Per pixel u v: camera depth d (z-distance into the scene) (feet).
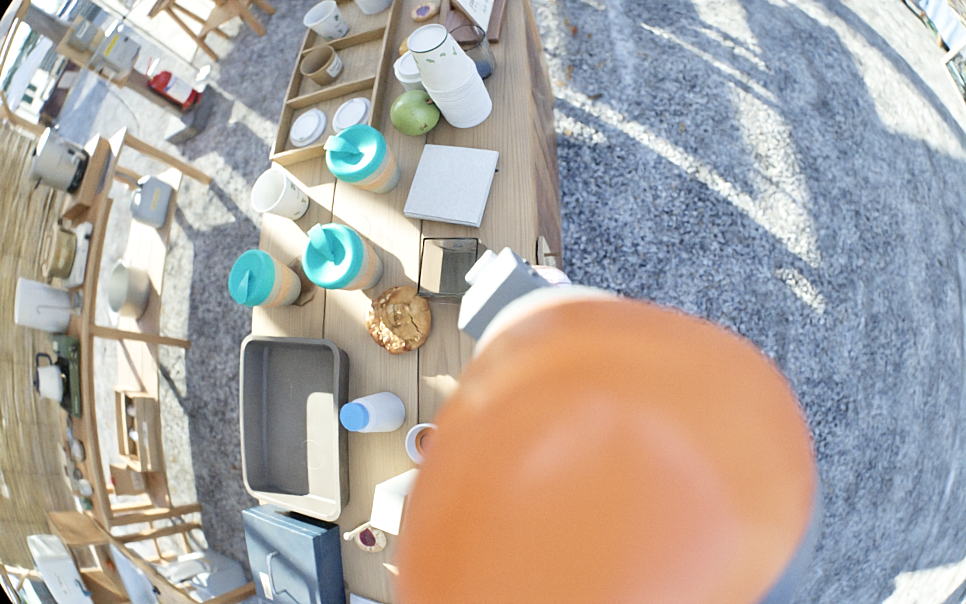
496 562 0.226
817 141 4.407
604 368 0.275
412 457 1.975
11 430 2.472
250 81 6.859
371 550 2.053
